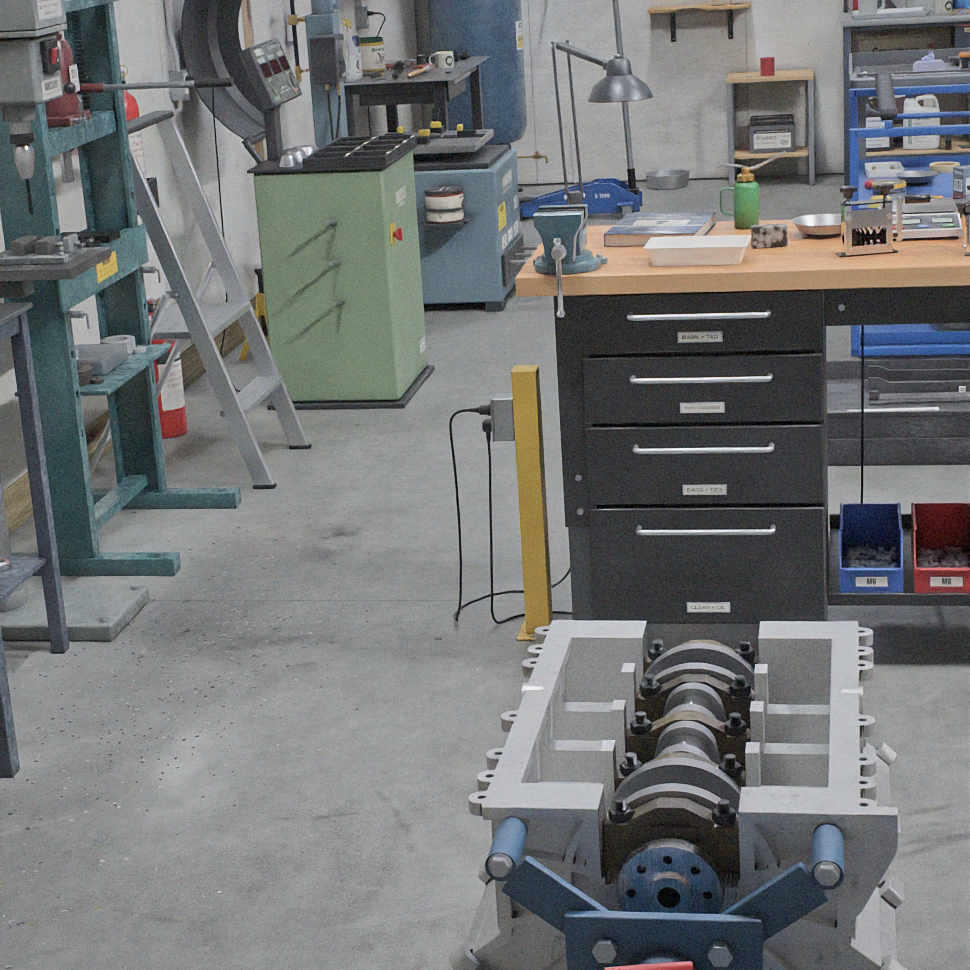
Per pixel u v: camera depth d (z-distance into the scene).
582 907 1.783
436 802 4.169
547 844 1.866
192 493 6.197
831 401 6.555
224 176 8.154
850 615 5.032
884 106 6.663
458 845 3.981
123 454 6.245
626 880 1.832
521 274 4.498
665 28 11.532
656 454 4.581
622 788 1.940
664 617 4.693
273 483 6.369
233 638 5.136
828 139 11.565
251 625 5.217
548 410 7.067
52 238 5.017
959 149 10.922
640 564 4.665
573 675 2.251
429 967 3.548
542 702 2.070
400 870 3.897
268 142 7.252
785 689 2.215
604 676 2.246
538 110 11.787
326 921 3.725
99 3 5.698
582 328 4.523
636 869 1.828
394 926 3.693
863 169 7.755
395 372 7.198
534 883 1.784
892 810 1.794
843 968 1.853
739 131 11.634
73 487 5.602
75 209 6.590
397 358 7.196
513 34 11.168
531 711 2.049
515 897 1.791
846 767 1.883
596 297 4.497
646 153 11.758
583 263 4.474
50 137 5.414
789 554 4.599
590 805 1.839
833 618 5.020
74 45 5.890
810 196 10.980
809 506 4.568
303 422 7.110
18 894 3.898
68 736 4.607
